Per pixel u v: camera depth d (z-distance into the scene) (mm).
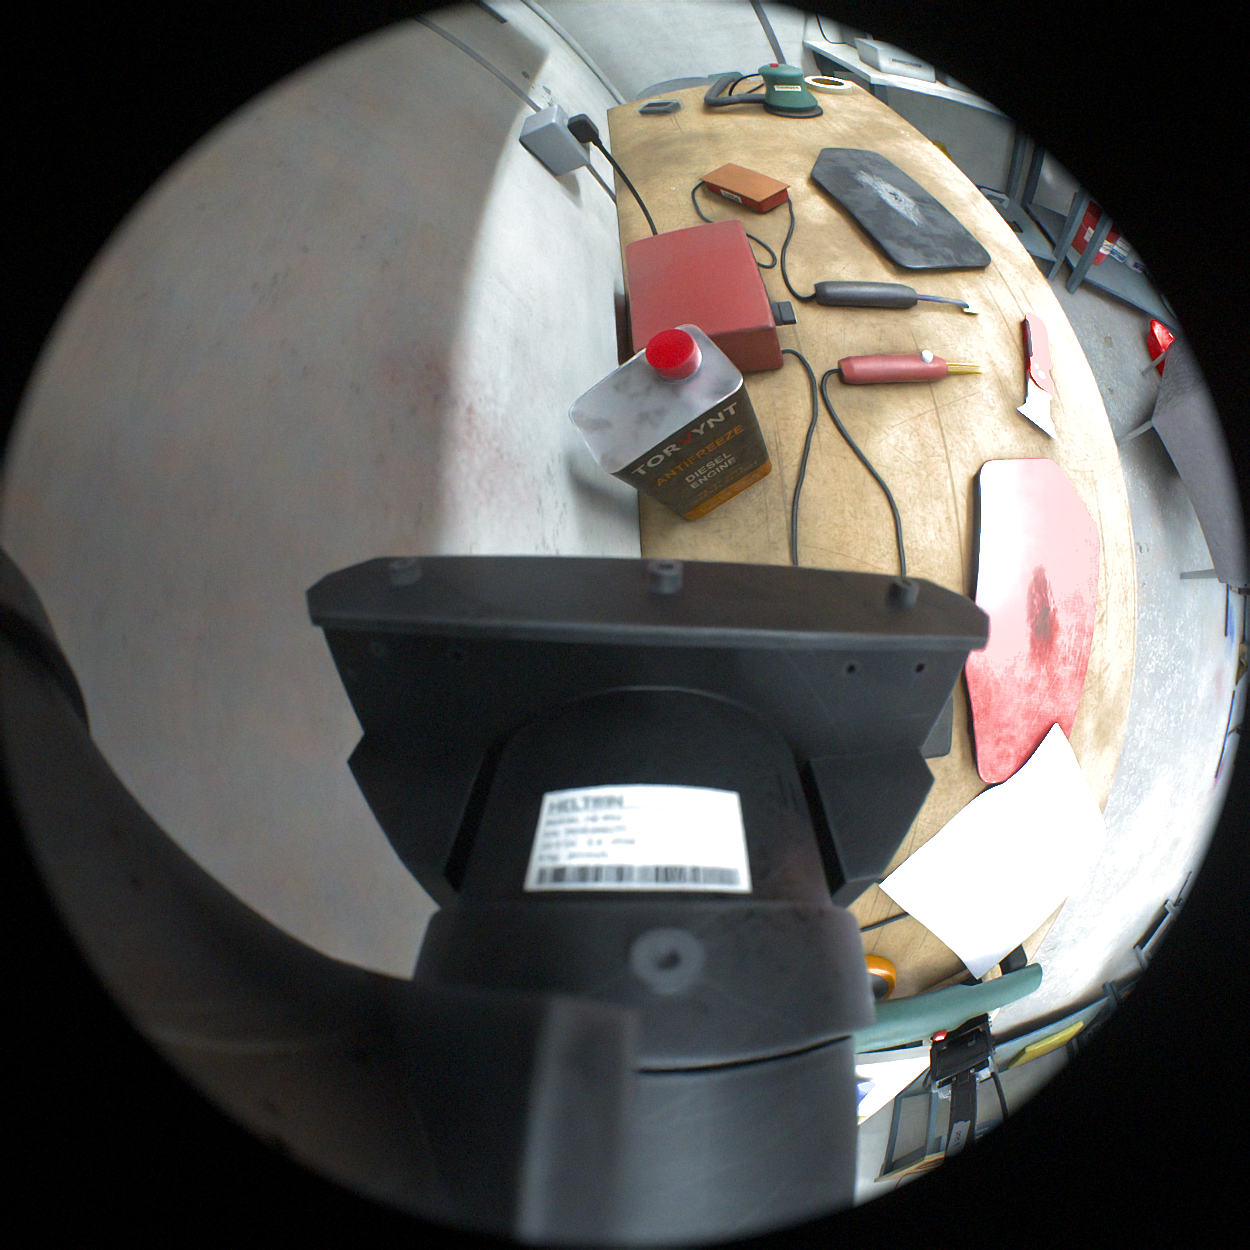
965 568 305
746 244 287
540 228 269
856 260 306
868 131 206
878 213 255
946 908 295
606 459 256
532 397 280
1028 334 203
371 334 150
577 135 218
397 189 125
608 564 61
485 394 234
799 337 357
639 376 243
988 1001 157
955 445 296
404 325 167
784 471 382
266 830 106
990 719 277
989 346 250
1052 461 223
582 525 347
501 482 253
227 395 90
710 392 224
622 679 61
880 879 337
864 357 306
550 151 231
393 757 67
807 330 352
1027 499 246
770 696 61
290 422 122
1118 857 455
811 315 347
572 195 316
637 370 243
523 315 262
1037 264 495
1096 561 203
